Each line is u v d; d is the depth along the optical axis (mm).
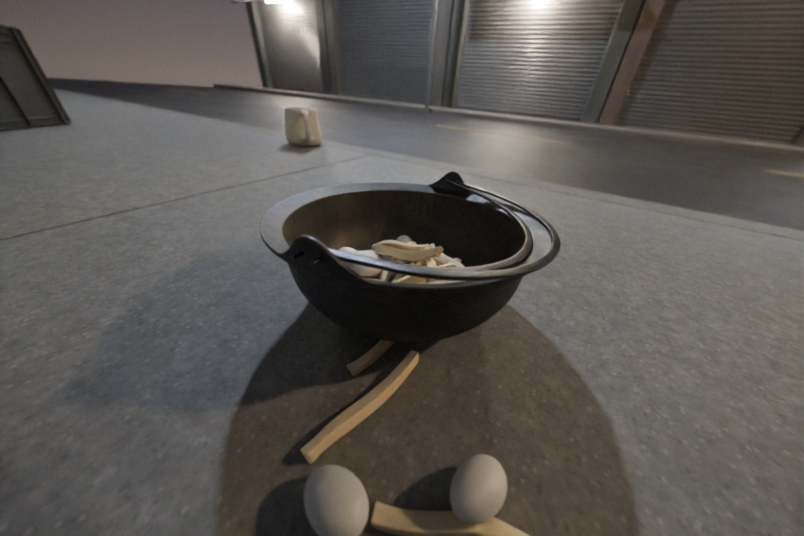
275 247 275
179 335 361
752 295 557
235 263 510
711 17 5267
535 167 2051
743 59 5317
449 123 4779
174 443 256
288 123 1432
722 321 477
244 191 836
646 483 258
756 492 259
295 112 1402
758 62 5242
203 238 579
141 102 3749
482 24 6957
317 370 333
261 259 528
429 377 337
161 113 2181
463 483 214
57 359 319
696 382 362
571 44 6362
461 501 206
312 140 1484
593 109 6530
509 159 2251
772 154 4583
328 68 9285
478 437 282
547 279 548
